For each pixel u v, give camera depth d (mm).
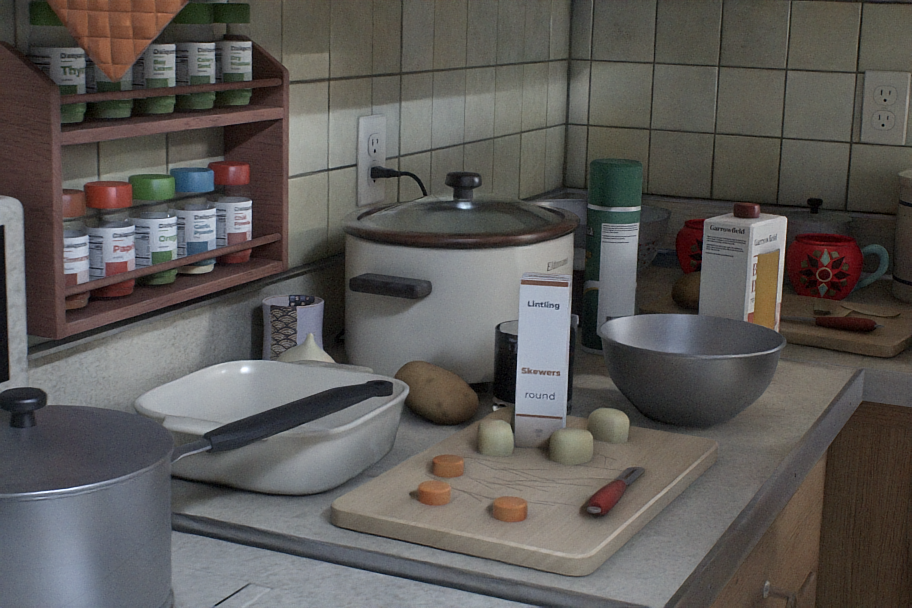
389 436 1370
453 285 1576
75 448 993
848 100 2346
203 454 1286
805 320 1928
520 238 1589
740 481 1353
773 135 2405
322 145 1795
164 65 1390
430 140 2067
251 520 1221
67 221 1385
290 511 1244
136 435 1042
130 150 1452
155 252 1419
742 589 1365
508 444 1348
